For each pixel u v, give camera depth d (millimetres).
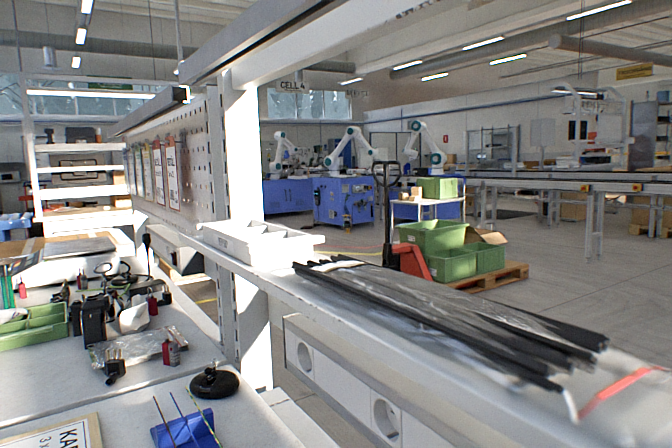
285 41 558
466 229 4502
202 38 14542
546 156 11646
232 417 658
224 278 855
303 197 9689
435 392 230
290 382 2521
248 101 753
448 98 14298
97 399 735
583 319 3276
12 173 11807
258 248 489
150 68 13788
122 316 1051
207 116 817
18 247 2853
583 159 8419
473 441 333
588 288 3984
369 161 12218
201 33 14510
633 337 2938
